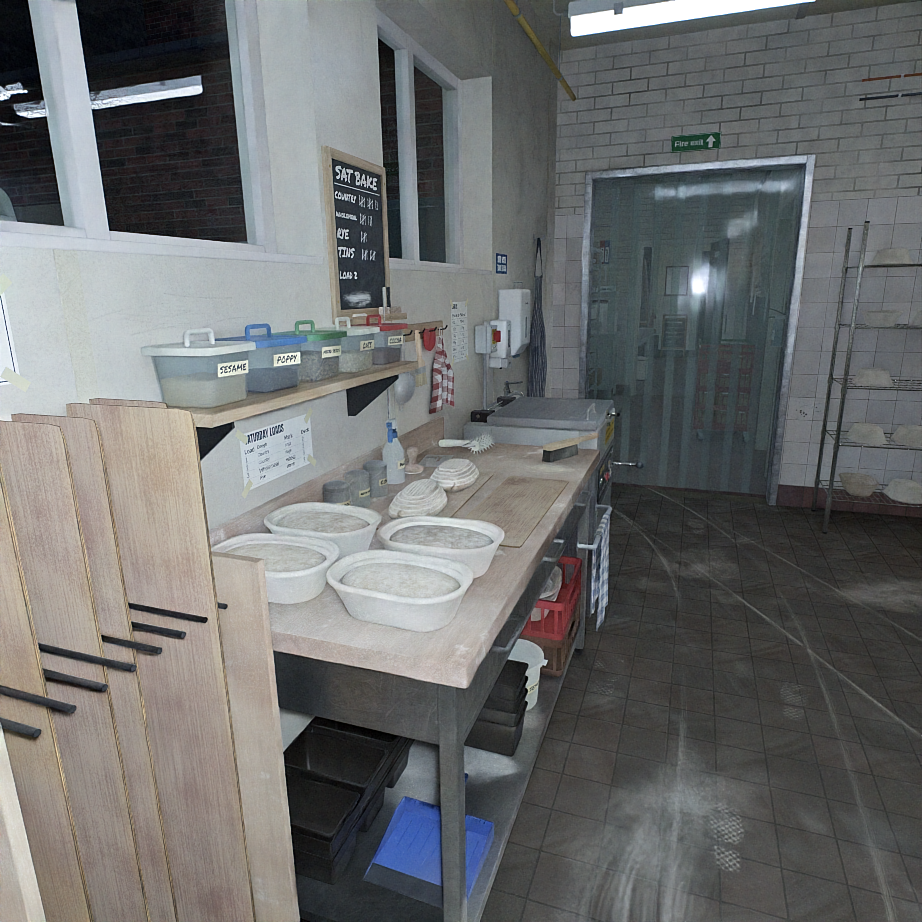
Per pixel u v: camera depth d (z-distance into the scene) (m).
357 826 1.504
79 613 0.936
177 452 0.983
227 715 1.087
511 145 3.404
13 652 0.857
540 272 4.224
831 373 4.108
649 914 1.564
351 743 1.693
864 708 2.312
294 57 1.682
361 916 1.390
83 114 1.241
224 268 1.423
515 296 3.328
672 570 3.468
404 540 1.416
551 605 2.163
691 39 3.981
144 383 1.238
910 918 1.544
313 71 1.684
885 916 1.550
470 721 1.225
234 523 1.480
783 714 2.287
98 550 0.959
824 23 3.741
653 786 1.966
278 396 1.322
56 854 0.941
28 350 1.018
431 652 1.112
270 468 1.630
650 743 2.152
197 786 1.159
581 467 2.253
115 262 1.158
